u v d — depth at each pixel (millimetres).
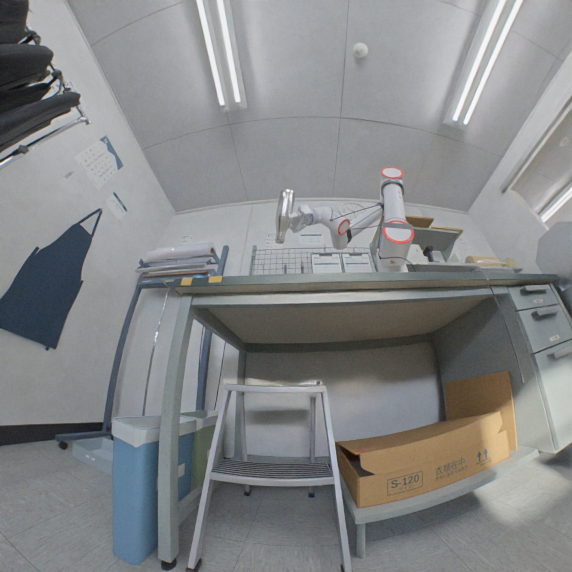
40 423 442
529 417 348
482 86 661
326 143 1423
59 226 674
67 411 619
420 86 863
